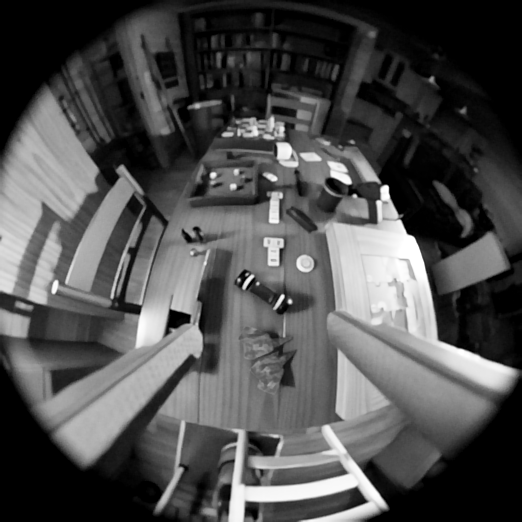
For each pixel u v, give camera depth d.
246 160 0.494
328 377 0.265
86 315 0.680
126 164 1.592
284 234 0.410
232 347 0.285
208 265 0.357
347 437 0.601
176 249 0.368
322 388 0.254
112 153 1.497
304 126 1.319
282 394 0.247
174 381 0.057
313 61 1.037
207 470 0.325
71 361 0.322
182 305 0.276
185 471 0.288
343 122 1.829
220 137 0.528
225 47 0.794
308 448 0.577
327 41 0.698
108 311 0.721
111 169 1.401
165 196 1.411
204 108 1.083
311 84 1.358
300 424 0.214
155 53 0.494
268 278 0.355
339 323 0.084
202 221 0.409
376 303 0.295
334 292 0.351
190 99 1.235
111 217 0.287
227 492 0.146
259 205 0.447
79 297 0.190
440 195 1.022
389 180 1.448
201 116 1.161
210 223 0.408
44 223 0.298
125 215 1.020
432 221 1.159
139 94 0.739
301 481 0.411
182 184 1.497
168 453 0.457
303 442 0.604
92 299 0.223
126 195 0.329
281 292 0.344
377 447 0.509
